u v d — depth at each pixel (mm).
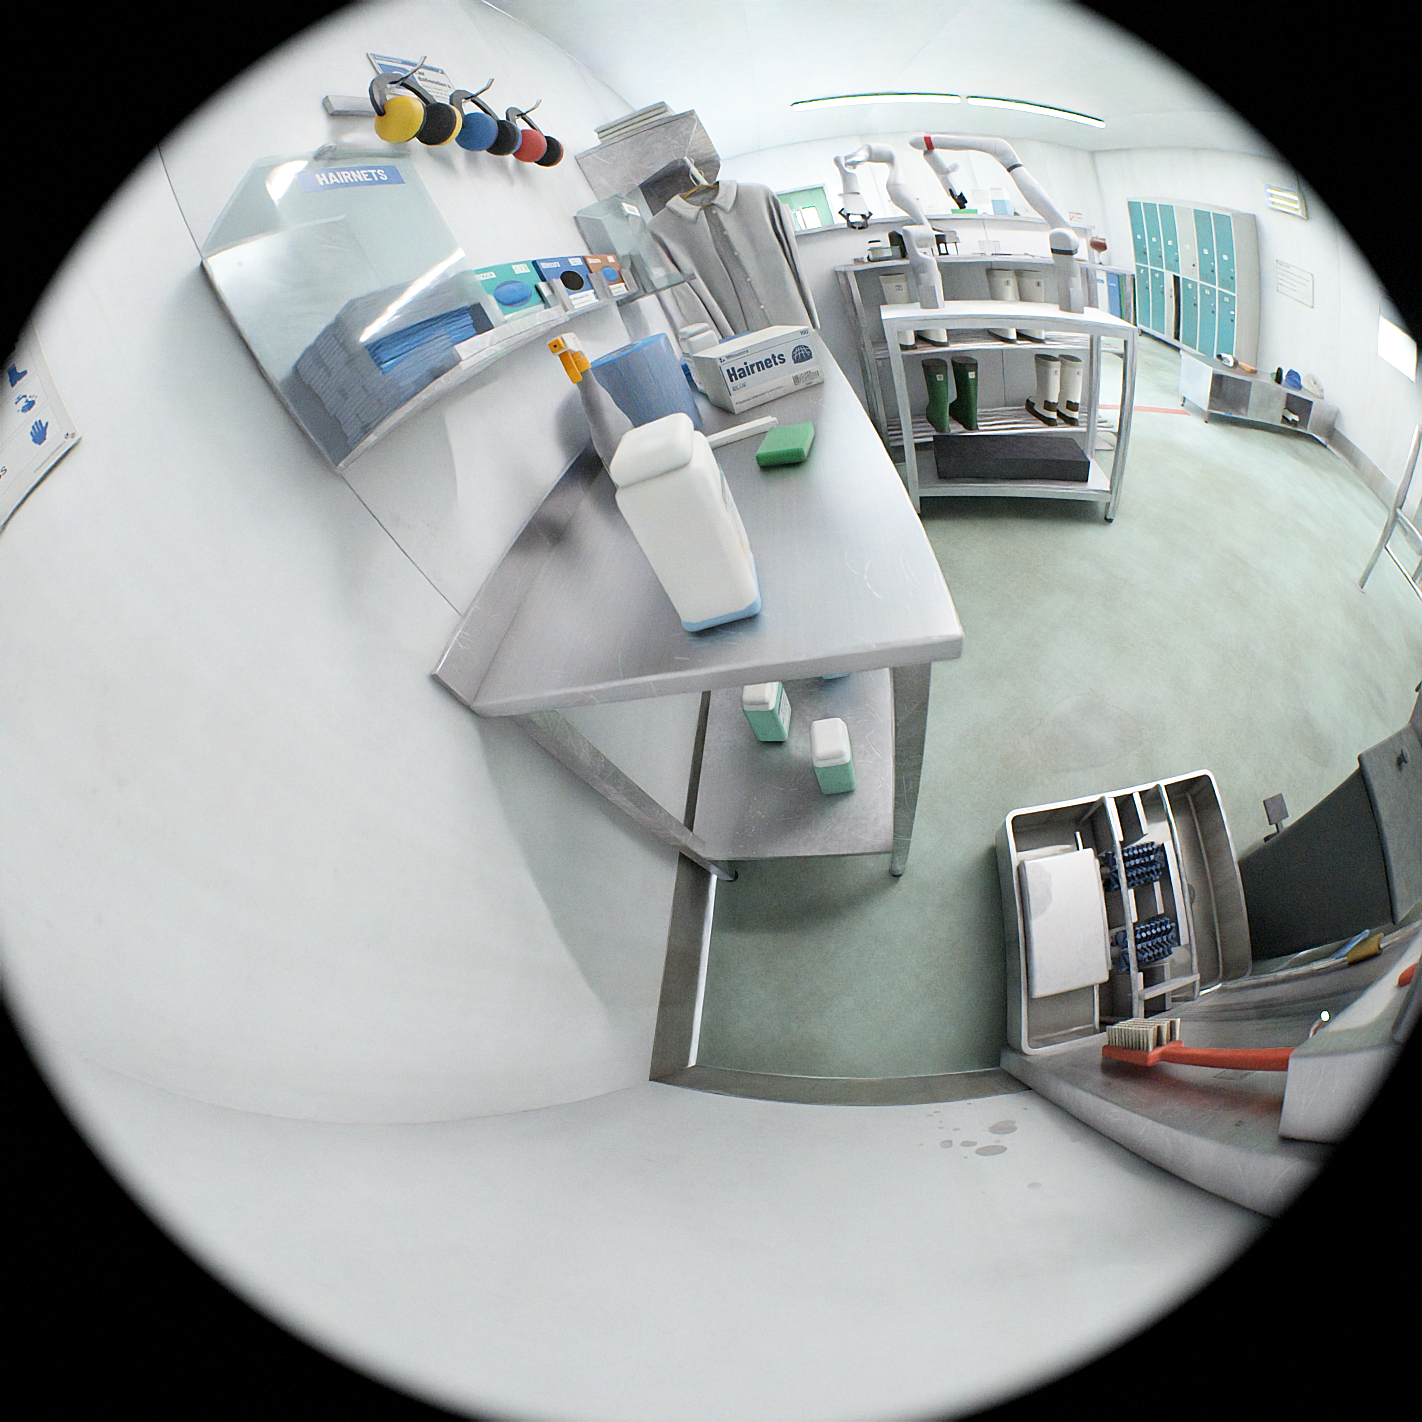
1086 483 1295
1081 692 1024
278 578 255
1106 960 512
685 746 1046
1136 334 701
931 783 1063
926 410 1899
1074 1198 101
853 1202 207
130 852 102
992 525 1532
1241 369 1034
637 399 643
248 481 213
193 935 133
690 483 282
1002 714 1092
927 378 1637
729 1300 82
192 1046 84
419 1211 104
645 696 406
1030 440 1410
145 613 135
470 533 488
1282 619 738
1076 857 655
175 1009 88
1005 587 1336
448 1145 218
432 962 346
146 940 91
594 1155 290
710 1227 175
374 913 303
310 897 247
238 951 165
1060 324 834
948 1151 280
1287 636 703
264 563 241
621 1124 397
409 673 395
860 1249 129
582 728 679
